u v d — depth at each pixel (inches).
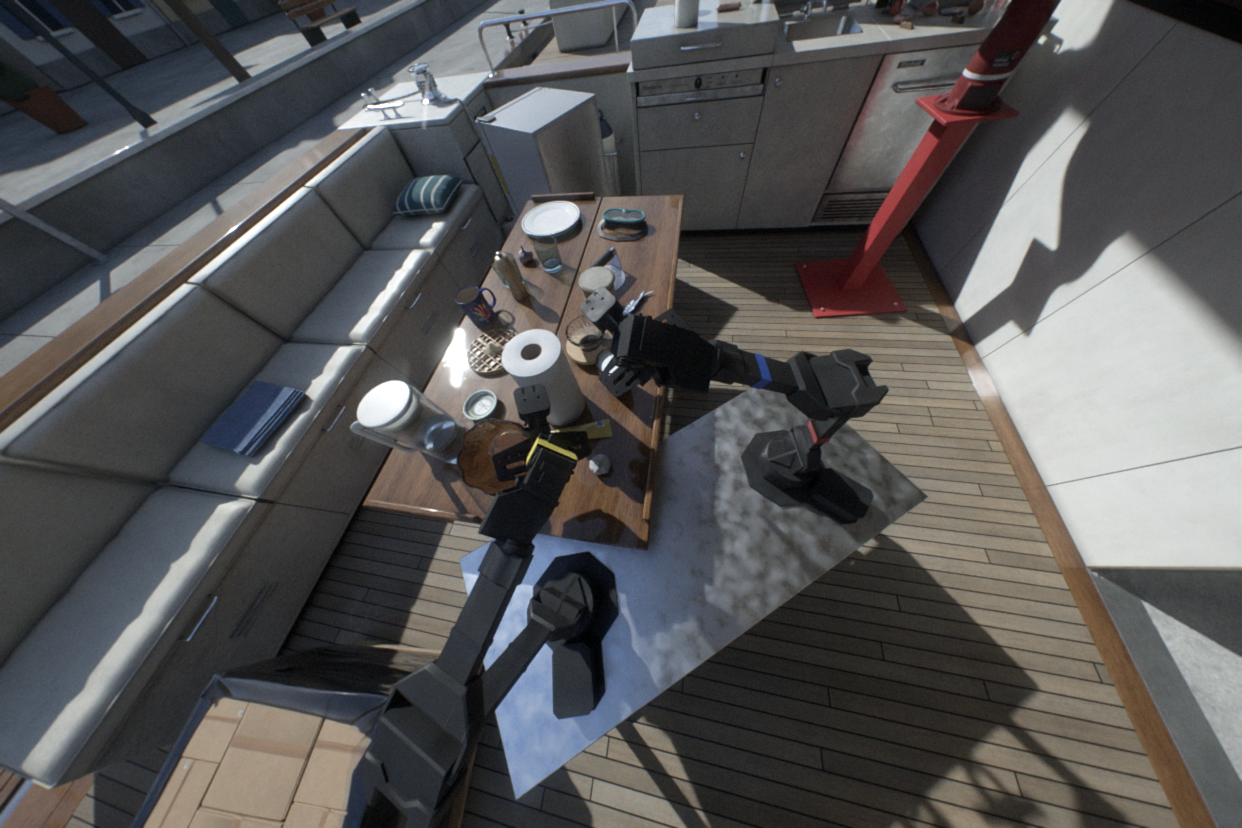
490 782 38.43
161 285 47.18
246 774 27.84
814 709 38.20
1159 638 37.62
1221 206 33.48
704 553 28.02
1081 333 44.35
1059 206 48.23
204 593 38.33
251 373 53.46
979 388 55.94
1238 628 37.30
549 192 62.56
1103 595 40.15
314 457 49.54
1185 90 36.62
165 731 36.55
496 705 15.38
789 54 53.58
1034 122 52.80
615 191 93.38
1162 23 38.90
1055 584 41.31
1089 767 33.50
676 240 41.63
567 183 64.74
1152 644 37.44
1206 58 35.27
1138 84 40.60
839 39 53.57
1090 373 43.03
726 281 77.46
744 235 85.61
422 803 10.56
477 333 38.01
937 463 50.53
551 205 49.39
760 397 35.13
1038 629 39.35
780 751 36.80
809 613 42.91
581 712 22.09
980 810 32.95
